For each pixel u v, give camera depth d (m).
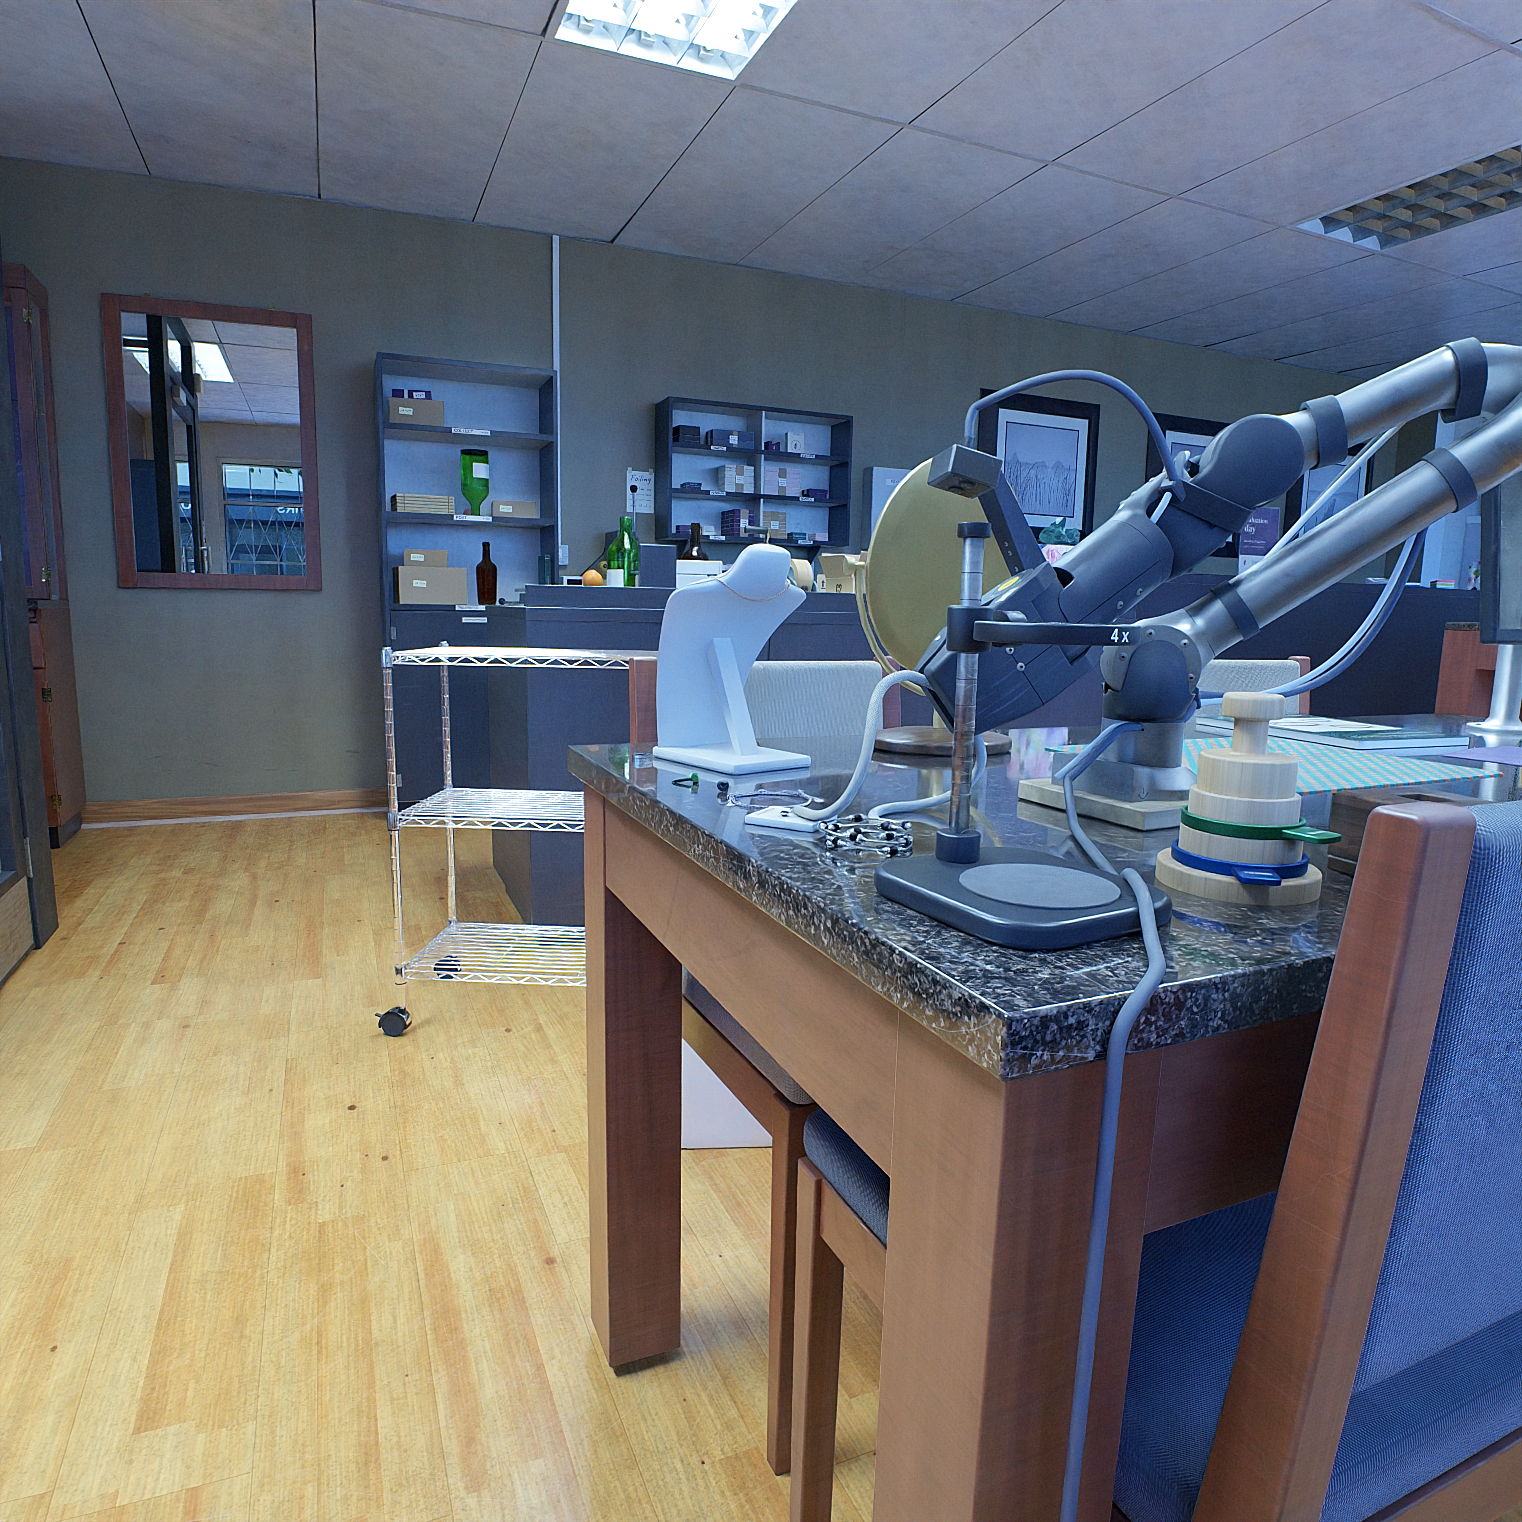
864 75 2.869
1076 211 3.820
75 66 2.814
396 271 3.981
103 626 3.767
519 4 2.542
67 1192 1.471
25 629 2.495
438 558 3.991
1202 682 1.743
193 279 3.703
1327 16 2.482
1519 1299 0.472
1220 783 0.563
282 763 4.105
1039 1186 0.431
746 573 0.931
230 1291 1.272
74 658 3.745
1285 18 2.502
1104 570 0.727
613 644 2.510
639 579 2.536
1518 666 1.439
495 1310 1.256
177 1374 1.126
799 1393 0.877
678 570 2.678
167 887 3.068
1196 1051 0.461
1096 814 0.763
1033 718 3.082
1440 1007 0.381
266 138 3.298
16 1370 1.118
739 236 4.181
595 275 4.297
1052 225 3.969
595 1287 1.186
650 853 0.887
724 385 4.609
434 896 3.045
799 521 4.859
